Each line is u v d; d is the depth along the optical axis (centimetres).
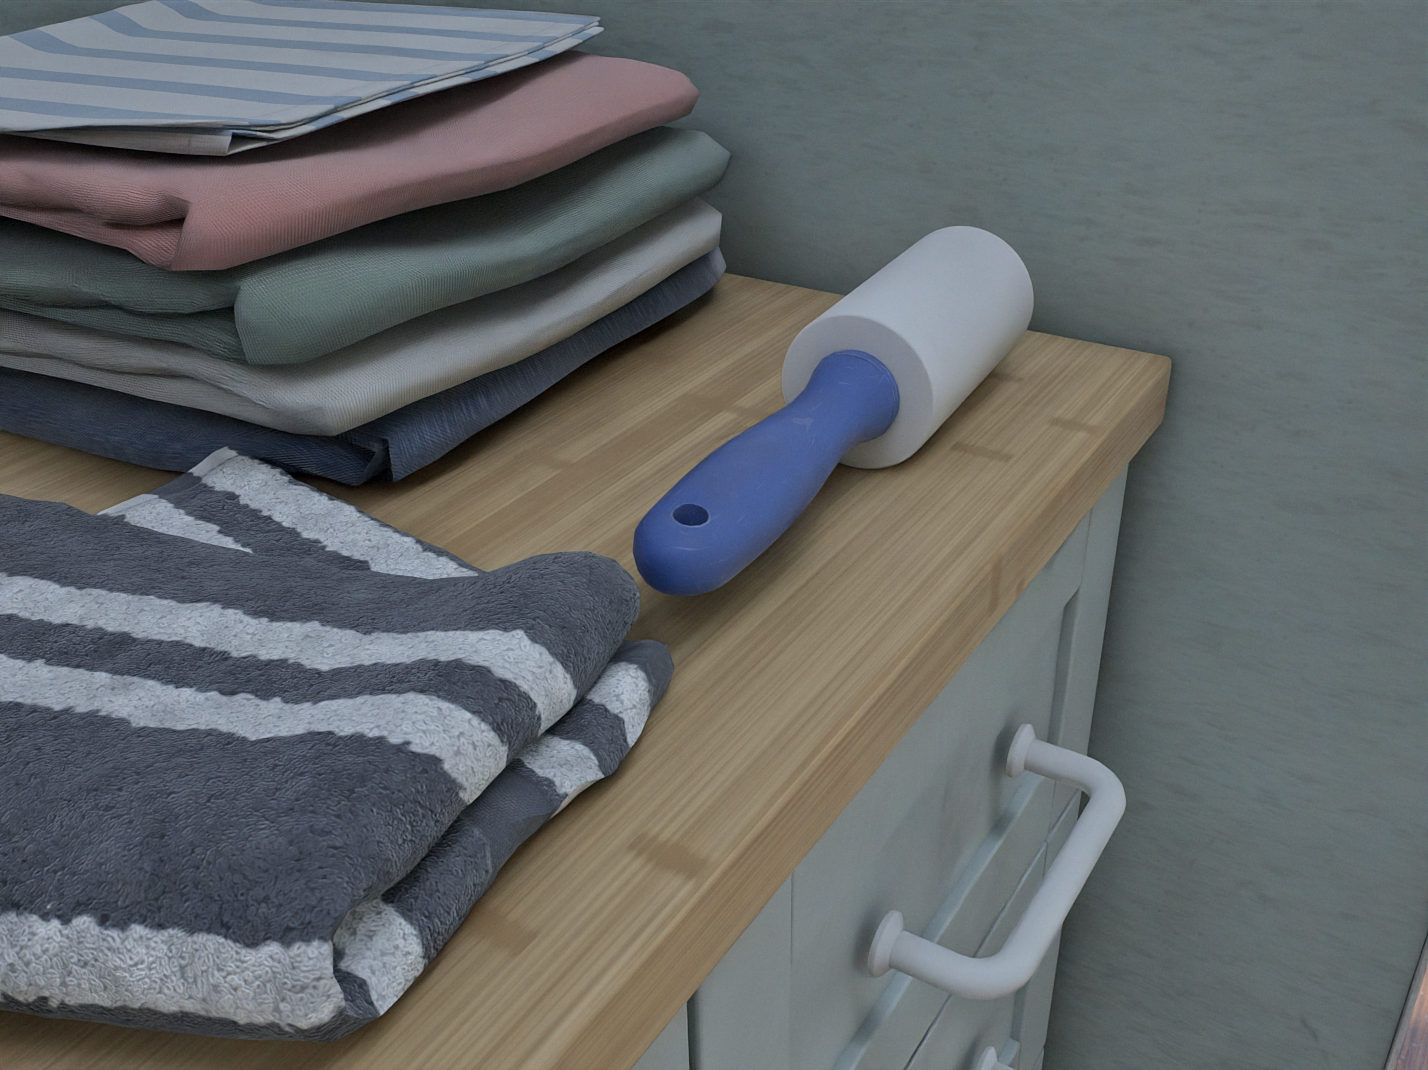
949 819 47.1
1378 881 57.1
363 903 25.2
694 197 51.2
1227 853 60.6
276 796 24.0
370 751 25.2
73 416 45.8
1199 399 52.5
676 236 51.0
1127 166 50.2
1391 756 54.4
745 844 28.9
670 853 28.5
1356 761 55.3
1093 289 52.9
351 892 22.9
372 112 48.8
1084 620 54.1
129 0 66.4
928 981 41.0
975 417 47.0
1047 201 52.4
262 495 39.5
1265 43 46.0
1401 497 50.0
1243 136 47.7
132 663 29.1
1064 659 54.3
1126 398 48.2
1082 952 67.6
